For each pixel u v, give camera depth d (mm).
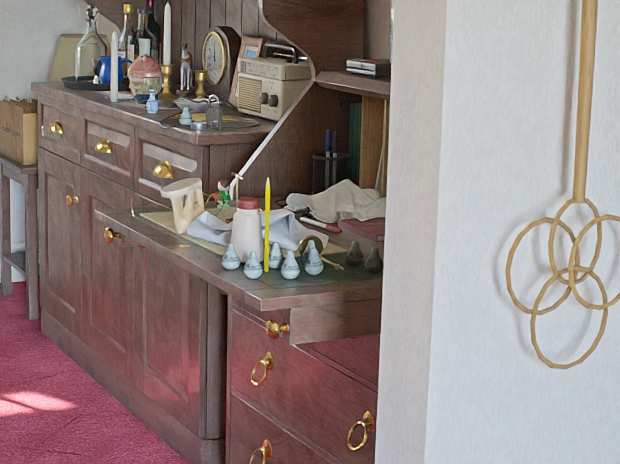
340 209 2729
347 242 2482
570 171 1675
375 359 2392
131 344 3622
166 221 2611
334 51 3196
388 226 1696
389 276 1702
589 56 1573
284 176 2942
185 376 3295
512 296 1602
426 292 1626
